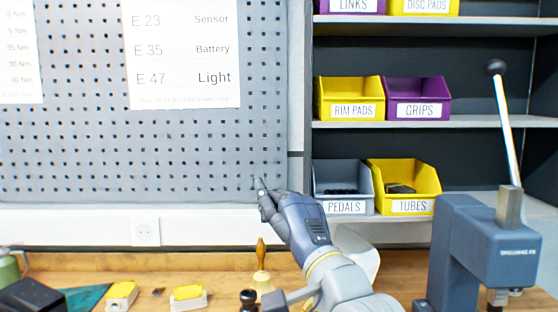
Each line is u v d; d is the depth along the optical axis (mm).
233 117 903
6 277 865
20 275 905
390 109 728
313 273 399
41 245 980
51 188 932
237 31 862
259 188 484
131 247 986
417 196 756
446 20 688
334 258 398
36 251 971
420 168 879
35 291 628
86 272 971
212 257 972
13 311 579
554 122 732
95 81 895
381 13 689
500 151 932
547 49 837
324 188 926
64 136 905
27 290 630
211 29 860
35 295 616
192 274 966
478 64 886
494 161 937
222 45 868
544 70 849
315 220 455
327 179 922
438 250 723
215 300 846
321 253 409
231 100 894
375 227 929
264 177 936
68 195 936
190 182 935
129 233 920
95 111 894
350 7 685
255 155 924
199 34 861
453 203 677
